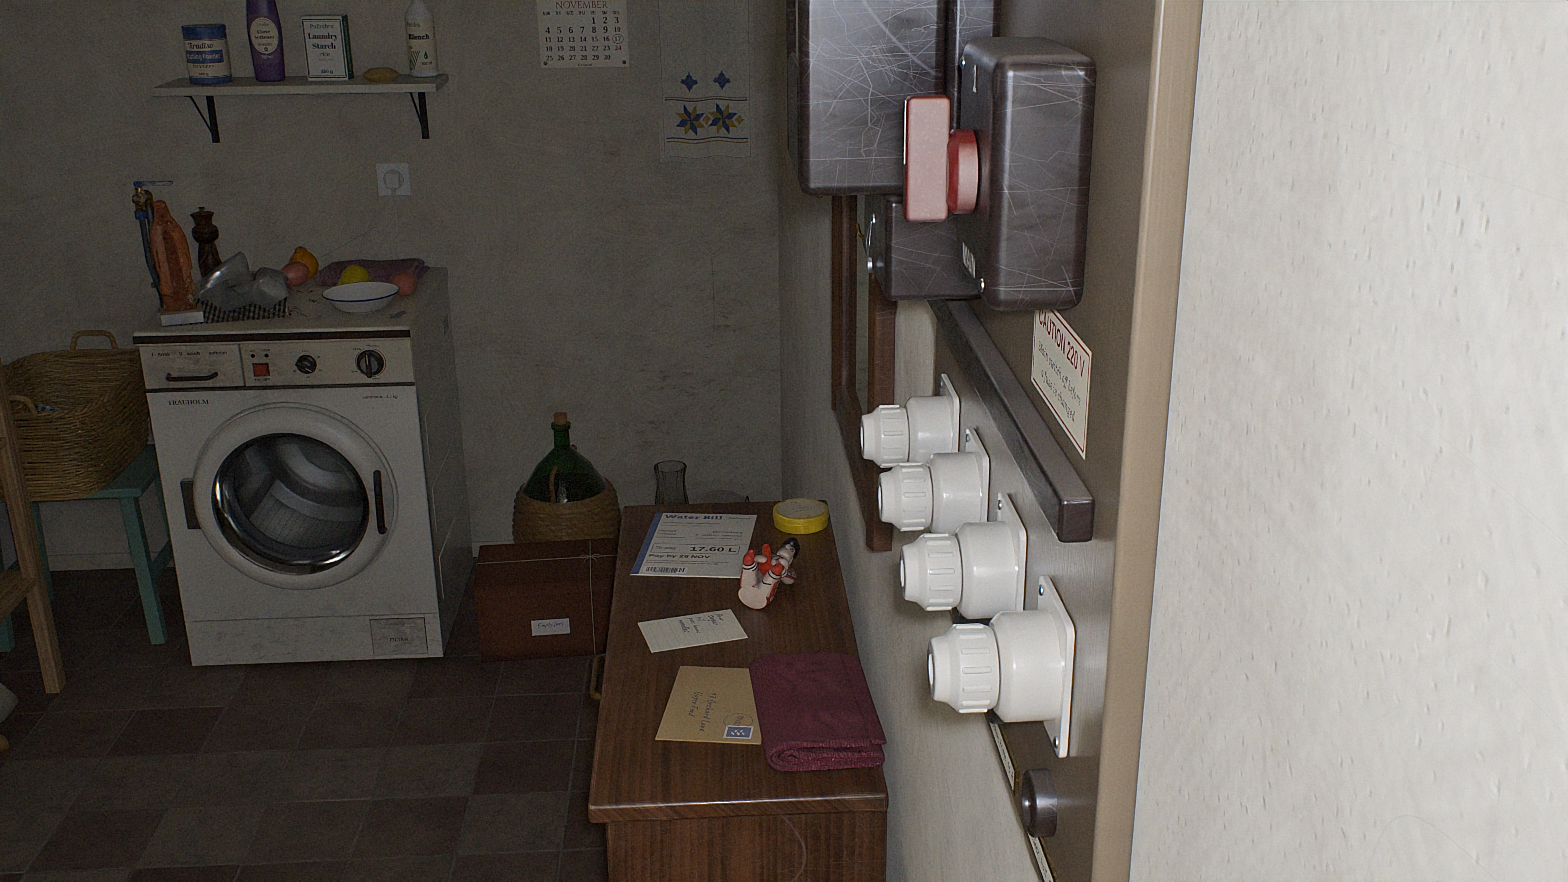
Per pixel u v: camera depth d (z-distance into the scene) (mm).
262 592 3562
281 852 2953
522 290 3985
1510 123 353
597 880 2861
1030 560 799
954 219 877
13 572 3459
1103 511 646
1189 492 599
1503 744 364
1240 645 545
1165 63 557
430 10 3723
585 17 3747
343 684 3569
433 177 3867
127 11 3683
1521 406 351
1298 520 488
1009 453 848
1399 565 416
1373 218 426
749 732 1640
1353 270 441
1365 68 429
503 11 3734
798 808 1530
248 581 3550
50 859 2939
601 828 3019
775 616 1902
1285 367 495
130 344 3974
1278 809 513
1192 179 584
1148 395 603
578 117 3835
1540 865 349
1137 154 580
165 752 3298
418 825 3033
